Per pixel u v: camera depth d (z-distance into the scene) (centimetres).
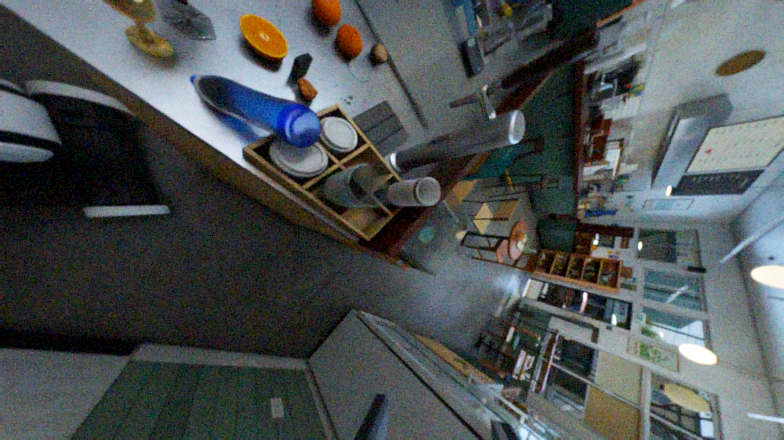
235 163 34.6
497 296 421.8
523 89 98.4
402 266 87.5
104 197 63.2
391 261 90.2
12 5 19.7
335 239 138.2
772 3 239.8
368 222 52.2
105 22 23.2
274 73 34.8
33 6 20.4
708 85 314.5
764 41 262.3
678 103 346.2
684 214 504.9
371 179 50.8
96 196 62.2
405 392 93.2
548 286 818.7
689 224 514.4
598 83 184.6
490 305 399.3
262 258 113.3
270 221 113.3
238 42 31.1
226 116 31.4
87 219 73.0
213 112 30.4
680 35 288.1
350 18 42.3
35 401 54.1
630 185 506.3
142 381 72.2
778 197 356.4
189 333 96.8
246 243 107.1
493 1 79.8
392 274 189.3
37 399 54.6
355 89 45.5
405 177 60.6
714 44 281.4
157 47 25.6
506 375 387.1
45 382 58.7
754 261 378.8
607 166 253.9
